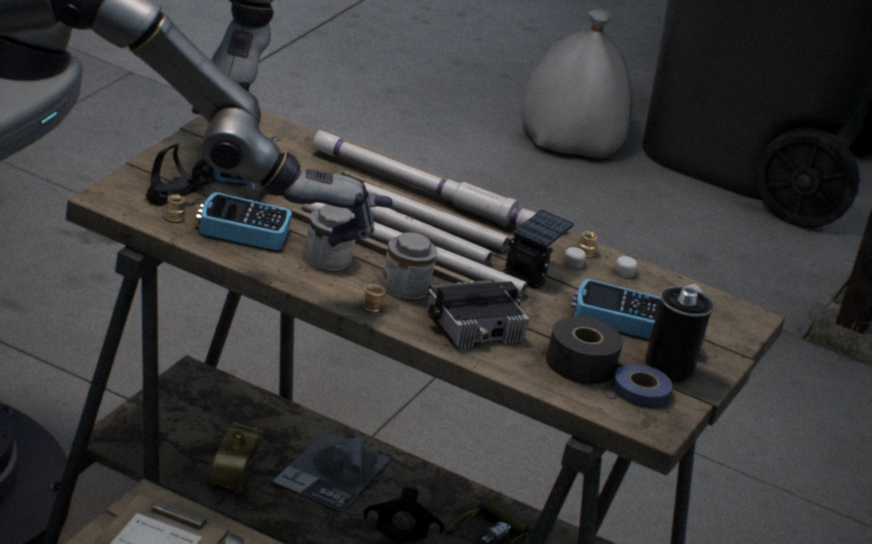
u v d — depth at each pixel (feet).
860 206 18.855
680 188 18.543
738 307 11.792
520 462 14.680
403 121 18.695
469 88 19.481
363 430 14.675
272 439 12.818
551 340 10.927
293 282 11.201
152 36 10.484
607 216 17.882
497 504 12.663
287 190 10.666
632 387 10.799
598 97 18.269
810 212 18.258
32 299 15.322
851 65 17.759
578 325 11.009
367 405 14.936
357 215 10.748
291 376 13.288
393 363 15.441
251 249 11.407
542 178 18.251
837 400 16.073
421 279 11.214
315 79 19.087
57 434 14.033
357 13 20.433
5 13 10.604
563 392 10.767
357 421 14.752
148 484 11.210
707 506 14.629
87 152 17.257
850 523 14.755
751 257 17.719
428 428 14.830
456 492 12.692
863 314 16.915
